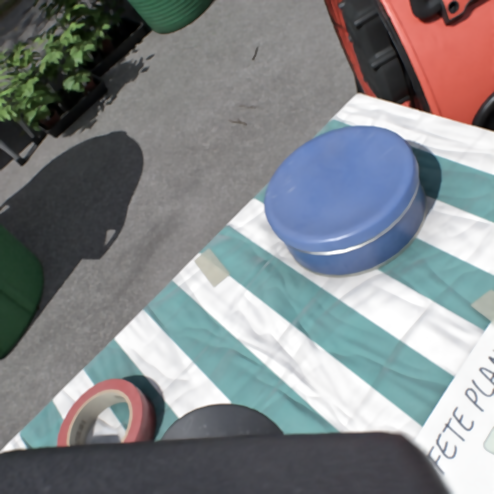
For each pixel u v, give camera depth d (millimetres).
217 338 607
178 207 2011
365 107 717
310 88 2070
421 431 457
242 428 100
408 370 493
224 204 1909
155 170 2211
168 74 2613
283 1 2522
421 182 607
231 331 604
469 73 948
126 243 2024
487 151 592
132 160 2326
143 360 635
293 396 527
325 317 561
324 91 2023
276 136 1997
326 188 579
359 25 1122
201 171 2074
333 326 551
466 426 445
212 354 597
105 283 1946
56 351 1854
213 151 2113
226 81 2355
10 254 1967
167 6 2714
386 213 525
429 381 480
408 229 556
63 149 2642
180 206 2010
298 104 2047
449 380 473
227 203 1906
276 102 2114
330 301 570
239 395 553
